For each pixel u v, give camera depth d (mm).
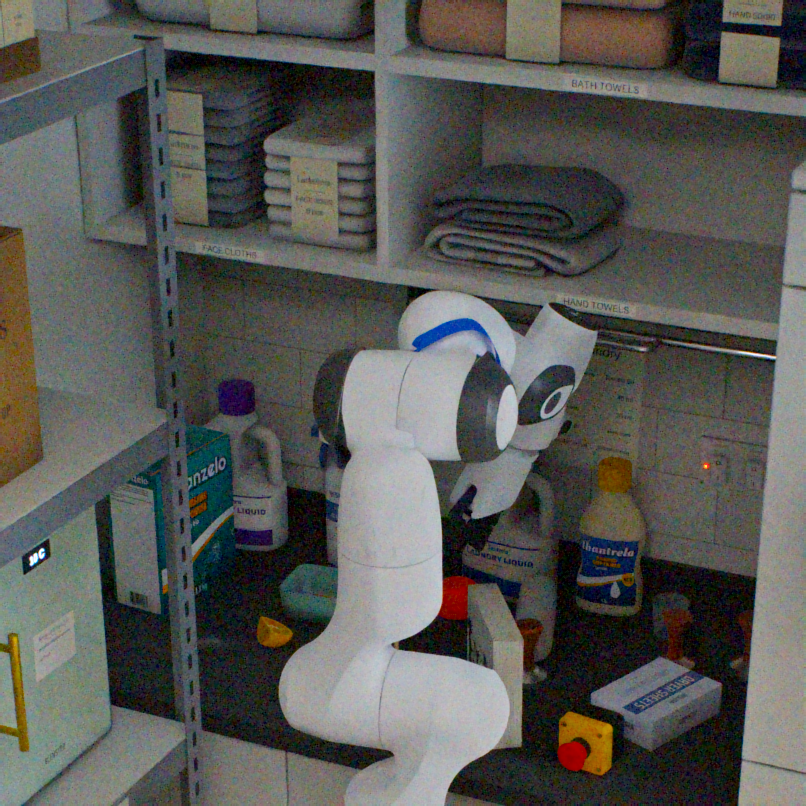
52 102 2129
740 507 3072
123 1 2920
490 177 2791
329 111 3079
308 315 3257
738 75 2491
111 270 3069
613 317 2779
